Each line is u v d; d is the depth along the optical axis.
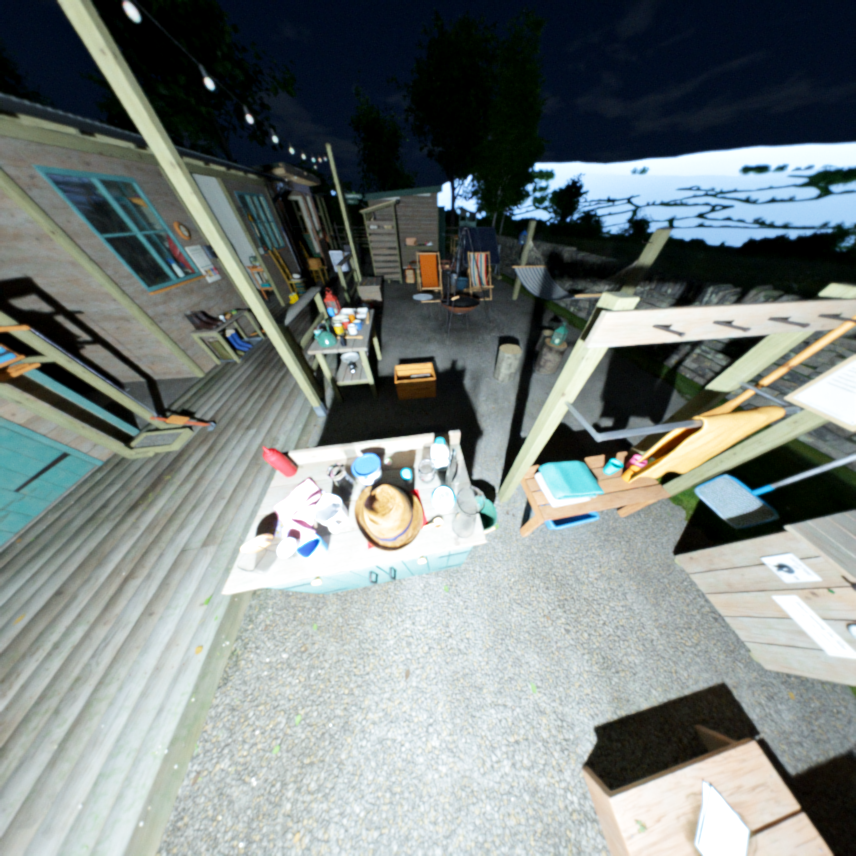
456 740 0.938
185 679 1.050
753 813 0.710
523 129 11.952
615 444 2.160
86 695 1.011
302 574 0.682
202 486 1.779
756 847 0.671
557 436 2.228
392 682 1.051
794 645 0.974
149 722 0.960
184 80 14.007
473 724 0.967
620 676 1.073
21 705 0.989
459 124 17.193
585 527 1.583
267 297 5.625
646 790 0.736
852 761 0.913
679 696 1.031
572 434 2.251
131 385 2.777
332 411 2.464
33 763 0.887
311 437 2.178
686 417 1.193
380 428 2.280
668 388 2.873
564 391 0.836
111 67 0.851
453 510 0.834
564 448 2.115
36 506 1.582
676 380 3.019
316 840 0.785
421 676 1.066
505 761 0.903
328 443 2.125
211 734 0.941
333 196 13.397
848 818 0.826
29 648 1.117
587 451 2.092
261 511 0.823
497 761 0.903
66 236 1.860
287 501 0.842
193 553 1.433
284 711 0.986
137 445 2.017
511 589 1.317
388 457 1.011
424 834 0.795
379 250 6.222
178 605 1.245
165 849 0.771
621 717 0.986
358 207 27.203
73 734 0.937
